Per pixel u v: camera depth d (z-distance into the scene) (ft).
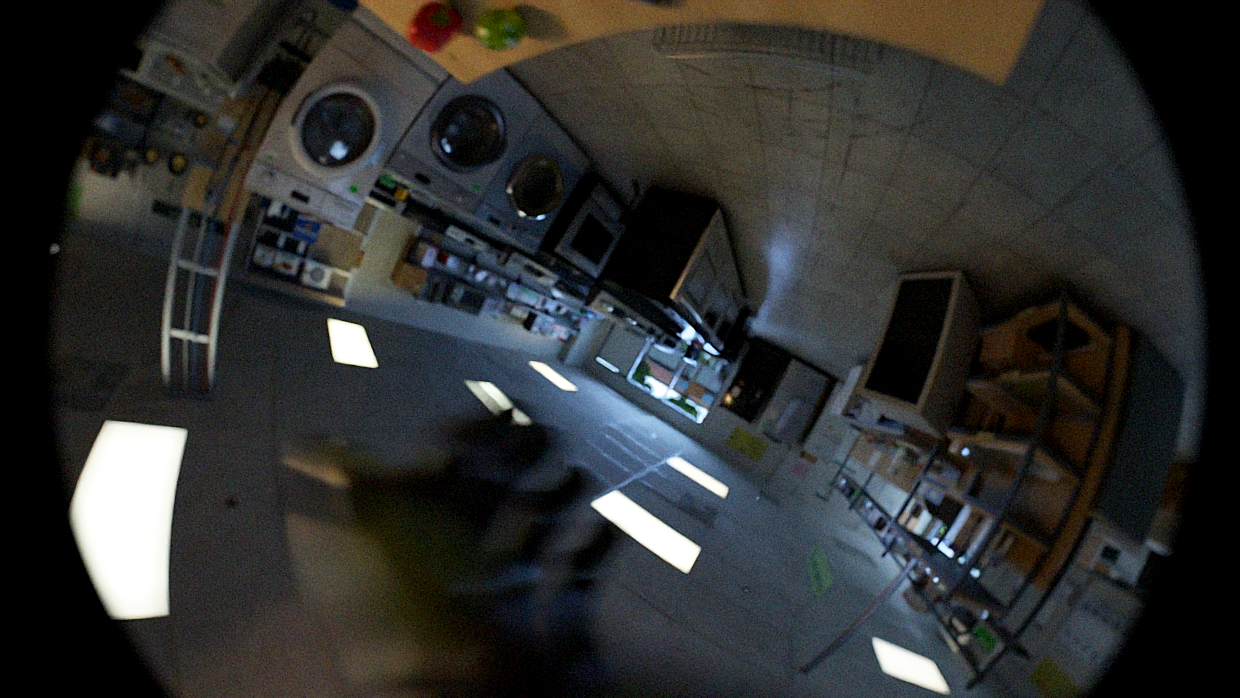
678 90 3.631
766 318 14.779
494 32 0.679
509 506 0.264
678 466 16.187
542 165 6.287
